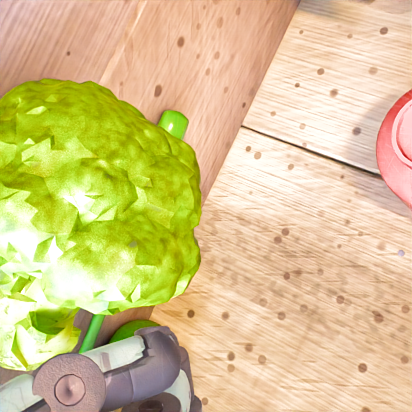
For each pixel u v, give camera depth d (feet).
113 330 1.836
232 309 1.868
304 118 1.921
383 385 1.644
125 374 0.554
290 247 1.840
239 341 1.835
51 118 1.067
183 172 1.125
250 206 1.924
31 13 1.294
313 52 1.963
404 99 1.583
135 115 1.173
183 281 1.143
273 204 1.895
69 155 1.043
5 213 0.999
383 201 1.760
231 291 1.883
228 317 1.867
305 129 1.911
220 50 1.785
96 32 1.436
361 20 1.922
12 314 1.322
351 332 1.710
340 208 1.806
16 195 1.004
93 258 1.020
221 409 1.808
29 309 1.284
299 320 1.777
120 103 1.211
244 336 1.832
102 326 1.792
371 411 1.641
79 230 1.041
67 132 1.057
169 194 1.091
